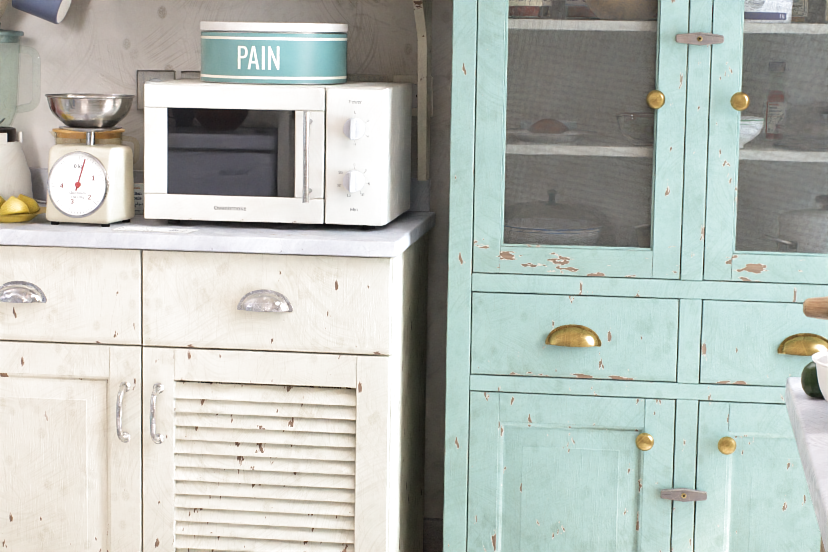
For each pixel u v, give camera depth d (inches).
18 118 161.73
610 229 147.61
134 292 140.29
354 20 156.77
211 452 141.15
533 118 154.27
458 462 142.84
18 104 161.58
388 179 142.44
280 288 138.75
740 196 152.79
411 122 153.61
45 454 142.87
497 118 139.22
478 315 141.23
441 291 158.61
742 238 153.18
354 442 139.61
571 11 137.83
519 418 141.79
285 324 139.03
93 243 139.27
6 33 152.19
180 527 142.36
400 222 148.98
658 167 138.06
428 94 154.29
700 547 141.13
